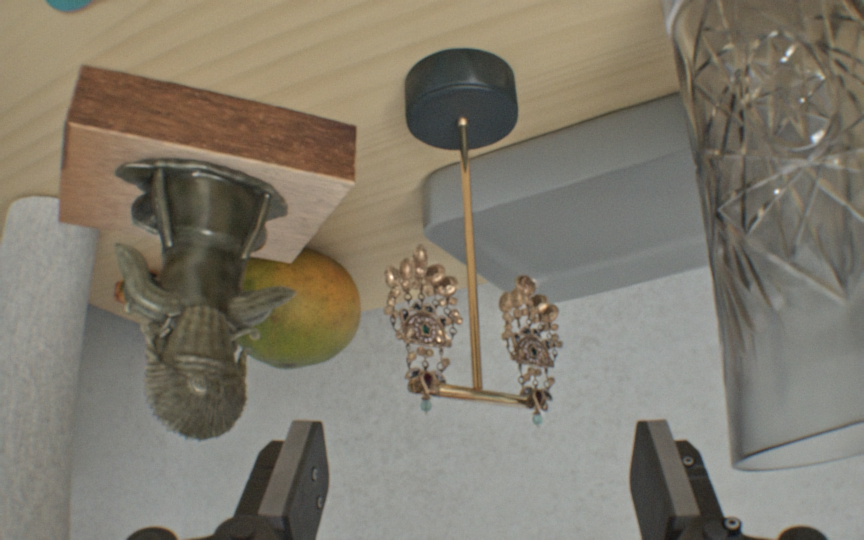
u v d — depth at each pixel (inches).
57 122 11.55
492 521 17.09
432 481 18.25
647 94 11.69
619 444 16.32
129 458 20.64
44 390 12.27
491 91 10.37
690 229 15.38
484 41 10.46
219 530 5.27
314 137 11.73
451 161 13.45
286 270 15.20
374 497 18.87
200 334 9.78
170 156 10.74
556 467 16.85
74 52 9.97
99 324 20.94
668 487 5.68
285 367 16.44
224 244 10.68
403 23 10.04
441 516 17.77
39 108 11.12
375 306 20.06
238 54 10.43
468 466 17.94
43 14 9.10
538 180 12.25
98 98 10.13
